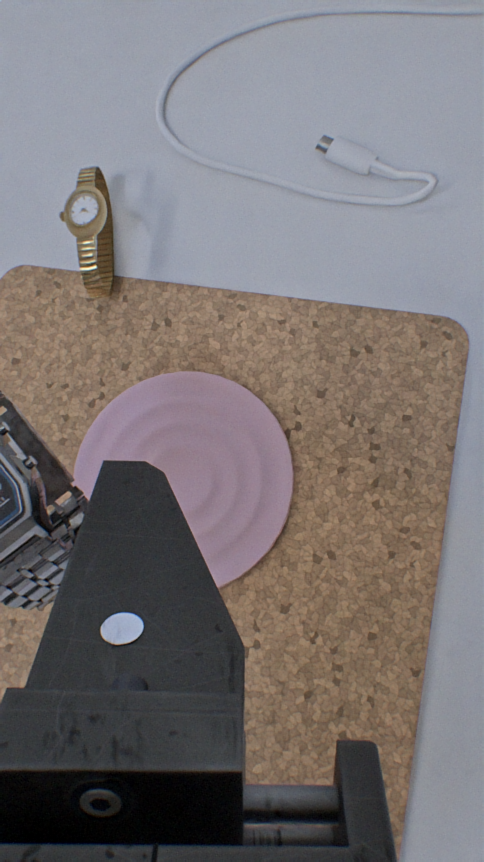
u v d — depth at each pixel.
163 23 0.356
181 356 0.309
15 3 0.374
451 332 0.293
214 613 0.123
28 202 0.344
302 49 0.340
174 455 0.296
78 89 0.355
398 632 0.269
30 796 0.092
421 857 0.253
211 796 0.092
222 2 0.354
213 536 0.286
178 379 0.304
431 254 0.306
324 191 0.317
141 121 0.345
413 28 0.334
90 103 0.352
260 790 0.099
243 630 0.278
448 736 0.261
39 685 0.109
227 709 0.098
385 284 0.306
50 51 0.363
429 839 0.254
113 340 0.316
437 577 0.272
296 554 0.282
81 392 0.312
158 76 0.349
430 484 0.280
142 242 0.329
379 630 0.270
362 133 0.325
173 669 0.112
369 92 0.329
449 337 0.293
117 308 0.319
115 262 0.329
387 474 0.284
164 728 0.095
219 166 0.328
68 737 0.094
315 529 0.283
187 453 0.296
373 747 0.099
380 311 0.300
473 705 0.262
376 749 0.099
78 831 0.096
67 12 0.367
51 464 0.186
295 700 0.269
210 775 0.090
